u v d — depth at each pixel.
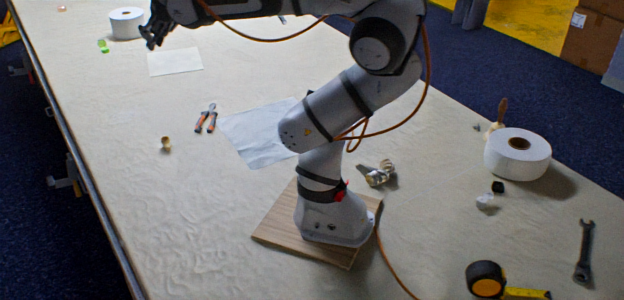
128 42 2.401
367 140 1.746
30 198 2.773
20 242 2.513
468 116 1.860
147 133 1.793
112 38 2.439
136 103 1.956
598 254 1.327
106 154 1.697
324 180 1.274
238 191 1.541
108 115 1.890
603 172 2.903
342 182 1.335
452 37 4.384
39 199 2.766
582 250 1.327
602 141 3.143
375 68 0.924
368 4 0.937
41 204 2.733
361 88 1.044
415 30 0.936
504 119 3.351
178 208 1.484
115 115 1.889
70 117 1.882
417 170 1.612
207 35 2.457
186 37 2.440
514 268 1.293
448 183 1.560
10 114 3.461
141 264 1.316
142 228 1.420
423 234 1.390
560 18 4.693
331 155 1.264
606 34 3.661
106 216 1.540
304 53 2.289
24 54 2.461
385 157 1.668
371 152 1.691
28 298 2.244
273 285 1.258
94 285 2.297
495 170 1.575
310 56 2.265
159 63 2.215
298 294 1.235
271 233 1.379
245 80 2.095
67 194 2.796
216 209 1.479
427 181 1.569
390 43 0.881
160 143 1.744
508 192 1.525
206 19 1.009
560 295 1.225
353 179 1.580
